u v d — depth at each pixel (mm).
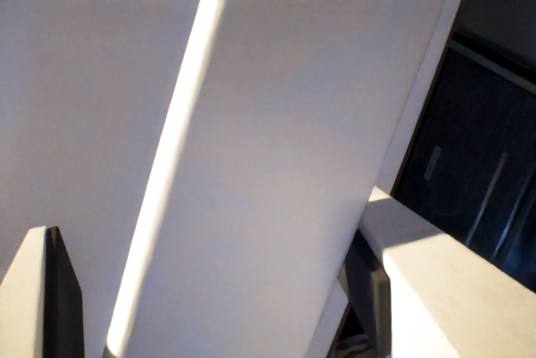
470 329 74
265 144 83
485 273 82
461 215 1563
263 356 98
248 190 85
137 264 83
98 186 193
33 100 174
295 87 81
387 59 85
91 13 172
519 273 1492
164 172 79
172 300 87
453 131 1603
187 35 186
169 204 80
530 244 1456
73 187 189
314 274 96
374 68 85
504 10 1470
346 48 82
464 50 1585
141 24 179
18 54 168
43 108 177
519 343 71
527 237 1439
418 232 92
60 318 93
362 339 1476
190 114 77
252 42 76
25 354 81
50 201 188
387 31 83
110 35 177
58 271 100
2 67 167
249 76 78
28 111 175
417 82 228
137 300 85
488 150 1495
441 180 1633
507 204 1434
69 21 170
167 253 83
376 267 91
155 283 85
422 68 227
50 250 104
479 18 1542
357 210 94
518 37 1430
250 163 83
